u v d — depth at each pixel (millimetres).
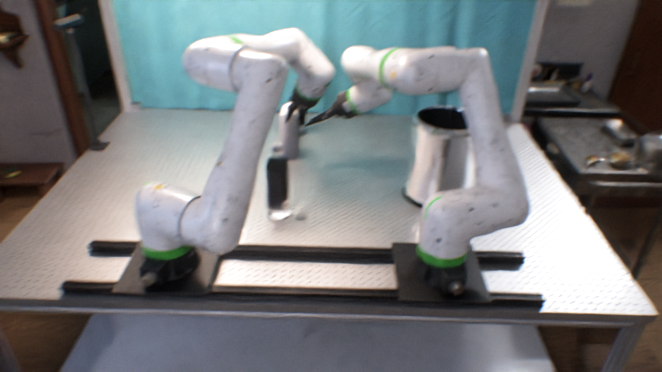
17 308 1415
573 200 1870
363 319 1423
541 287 1467
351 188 1898
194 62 1316
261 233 1648
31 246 1561
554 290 1457
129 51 2340
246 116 1251
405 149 2181
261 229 1666
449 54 1392
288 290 1383
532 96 2731
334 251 1531
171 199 1282
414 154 1740
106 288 1373
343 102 1874
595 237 1680
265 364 1964
